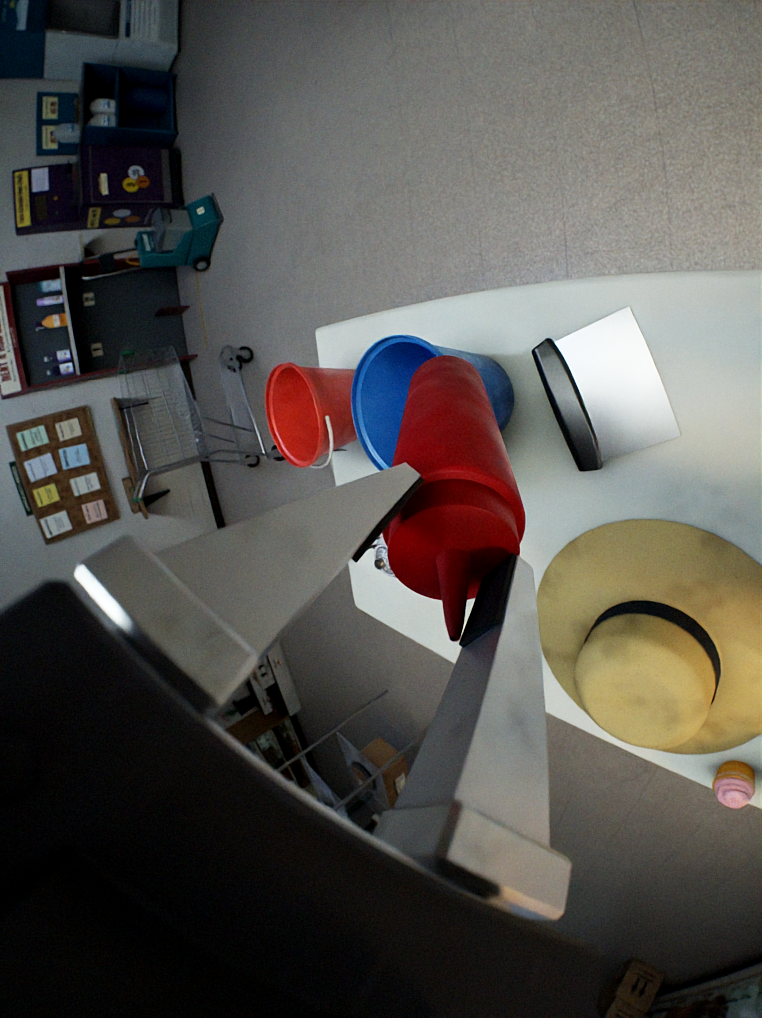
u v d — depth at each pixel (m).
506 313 0.453
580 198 0.856
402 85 1.041
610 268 0.886
